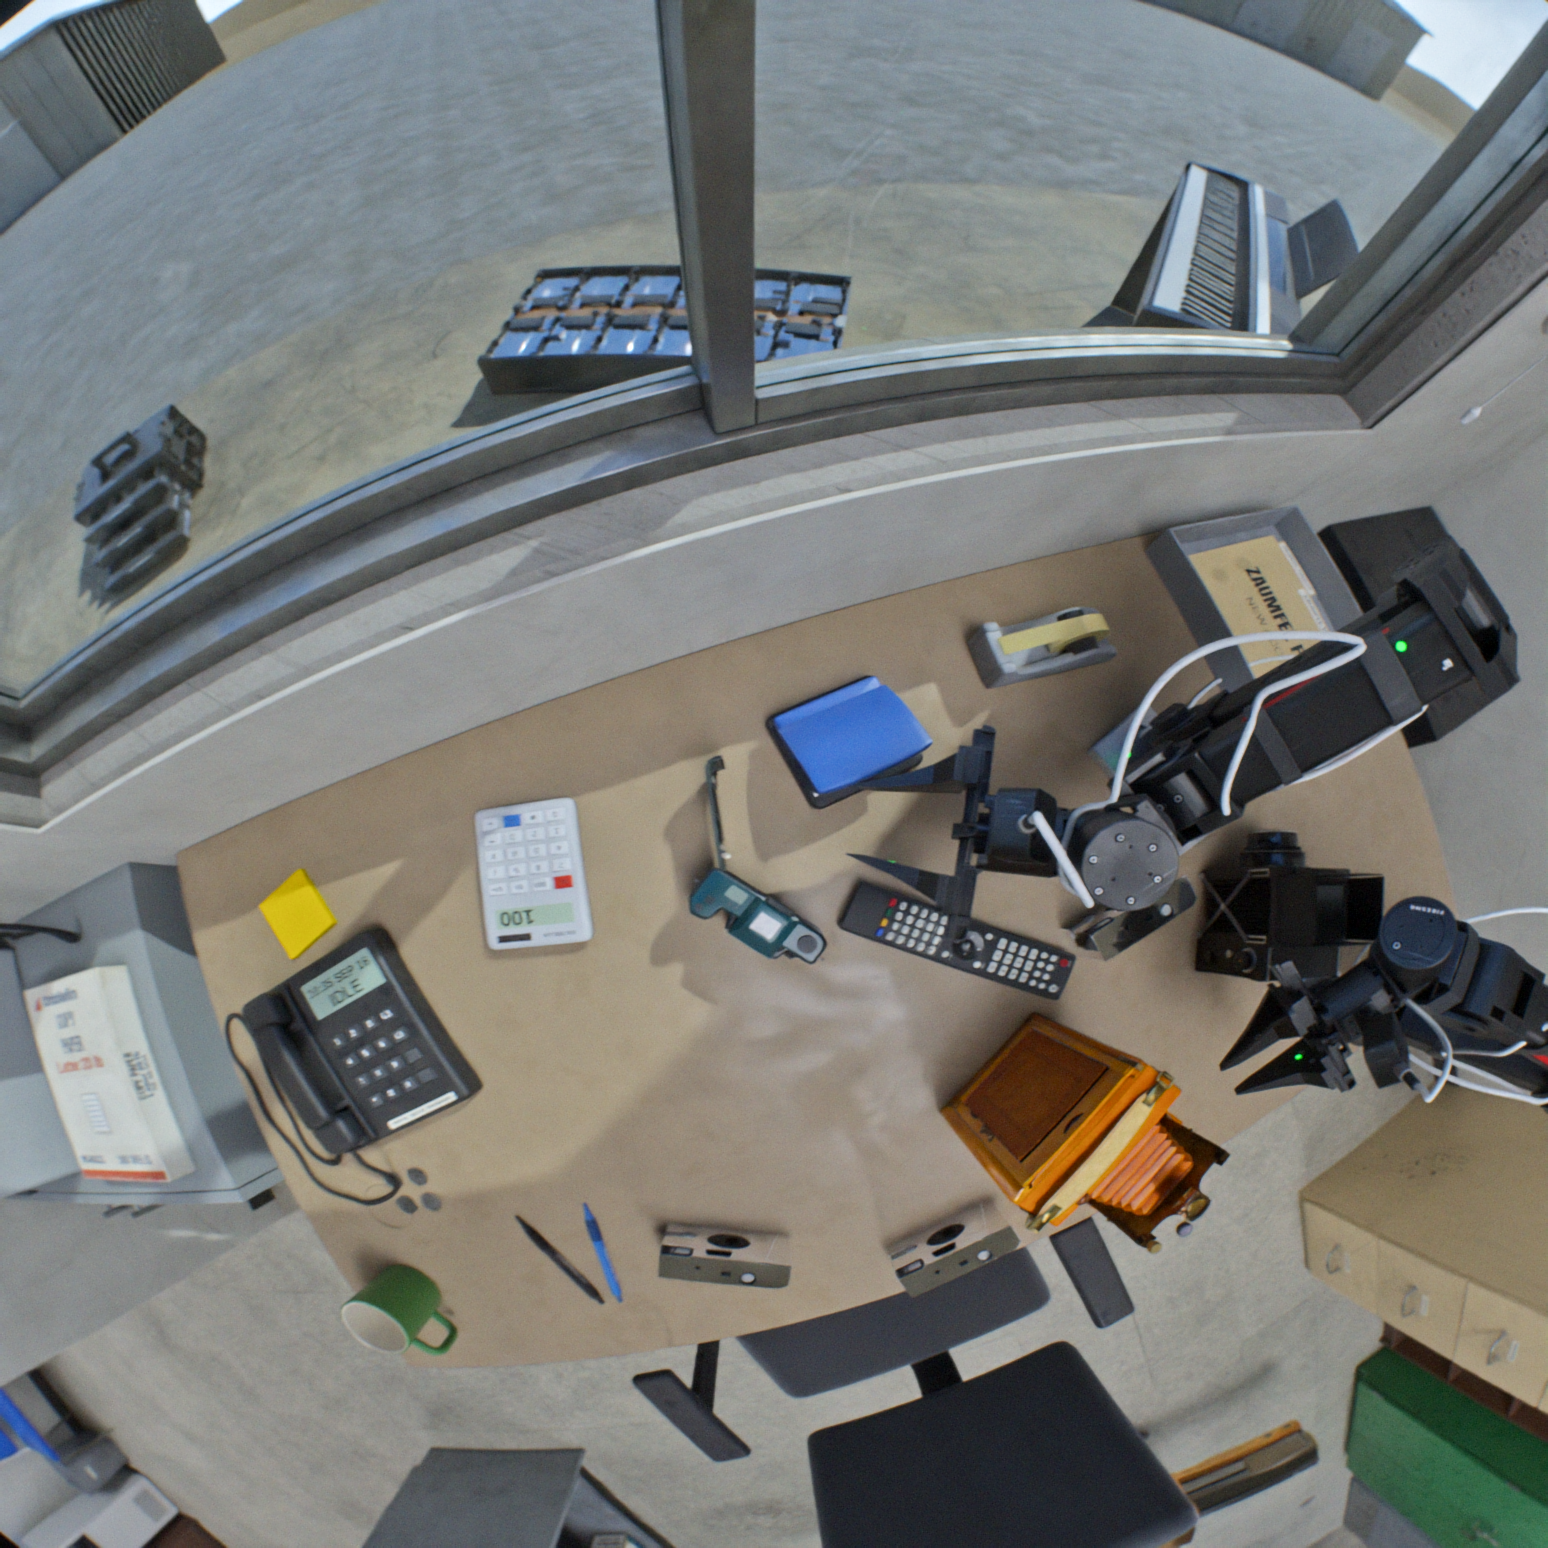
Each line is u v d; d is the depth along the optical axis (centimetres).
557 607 45.4
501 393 154.0
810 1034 57.1
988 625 59.0
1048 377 43.3
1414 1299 68.8
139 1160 41.4
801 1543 91.6
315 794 59.3
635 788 60.7
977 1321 73.8
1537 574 72.3
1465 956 31.0
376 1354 102.8
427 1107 50.3
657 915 58.7
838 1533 38.6
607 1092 55.3
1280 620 66.2
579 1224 52.3
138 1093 43.9
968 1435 52.0
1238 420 48.3
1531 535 70.1
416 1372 102.6
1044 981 56.5
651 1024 56.8
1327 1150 122.3
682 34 11.6
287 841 58.3
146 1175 41.1
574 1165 53.7
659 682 62.7
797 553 50.2
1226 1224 118.5
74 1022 43.9
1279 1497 86.0
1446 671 25.1
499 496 40.0
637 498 43.4
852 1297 51.6
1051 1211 35.1
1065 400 46.1
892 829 60.8
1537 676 80.3
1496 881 102.3
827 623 64.4
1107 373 43.8
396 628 41.3
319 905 56.4
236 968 55.3
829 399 40.6
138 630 35.1
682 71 13.7
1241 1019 58.2
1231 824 62.1
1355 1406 95.8
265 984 55.2
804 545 49.2
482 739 61.1
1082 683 64.3
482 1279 50.1
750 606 57.5
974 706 63.3
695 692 62.6
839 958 58.5
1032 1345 111.7
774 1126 55.3
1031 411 46.5
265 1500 72.8
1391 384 44.1
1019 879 60.4
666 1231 51.1
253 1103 52.3
